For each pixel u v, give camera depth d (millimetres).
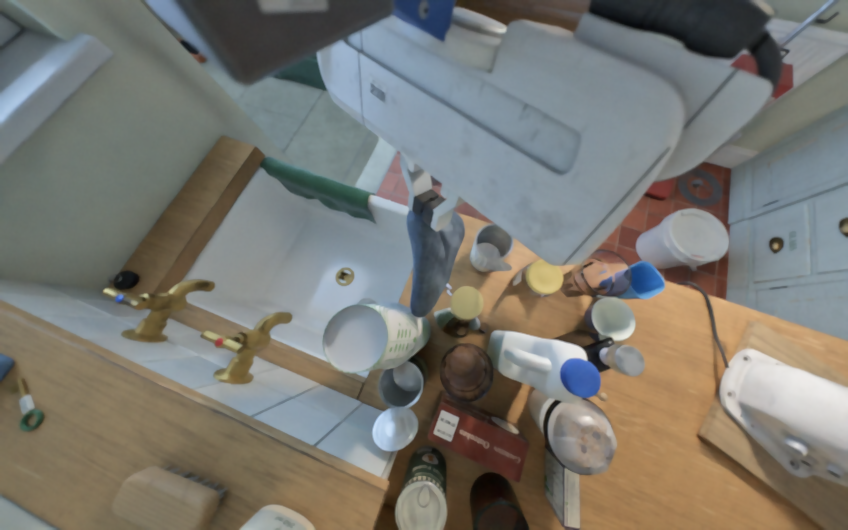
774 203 1349
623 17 71
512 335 386
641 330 507
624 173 78
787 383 405
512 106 93
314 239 854
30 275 448
